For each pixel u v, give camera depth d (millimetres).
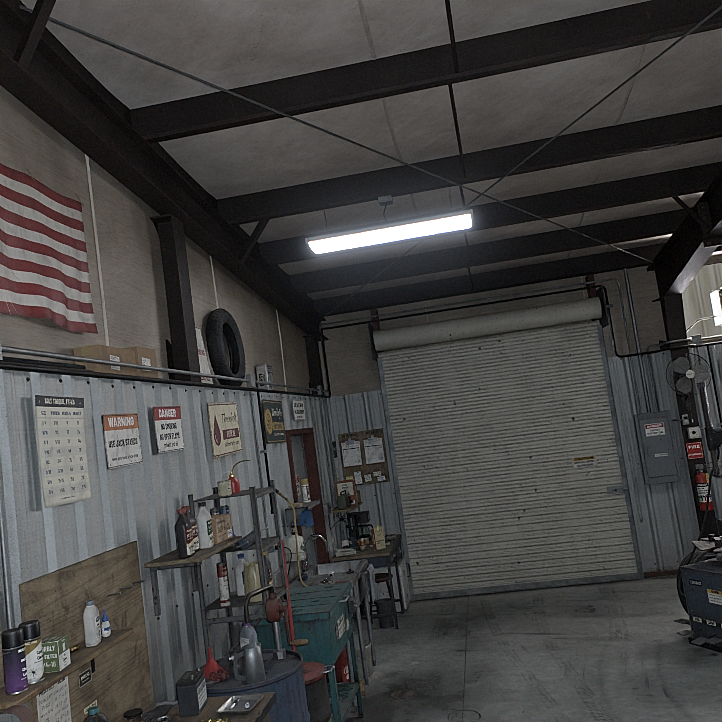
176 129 4325
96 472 3364
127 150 4203
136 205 4565
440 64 4105
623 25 3963
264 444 5769
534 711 5004
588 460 8275
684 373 7817
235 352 5903
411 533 8528
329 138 4937
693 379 7854
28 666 2471
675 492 8185
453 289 8697
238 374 5654
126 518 3574
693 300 8398
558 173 5983
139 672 3380
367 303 8846
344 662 5564
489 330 8274
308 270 7763
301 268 7623
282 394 6791
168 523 4027
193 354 4763
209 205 5286
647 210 7147
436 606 8083
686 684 5131
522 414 8433
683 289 7789
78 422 3211
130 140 4264
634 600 7322
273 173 5369
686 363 7798
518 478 8381
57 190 3669
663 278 8201
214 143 4819
